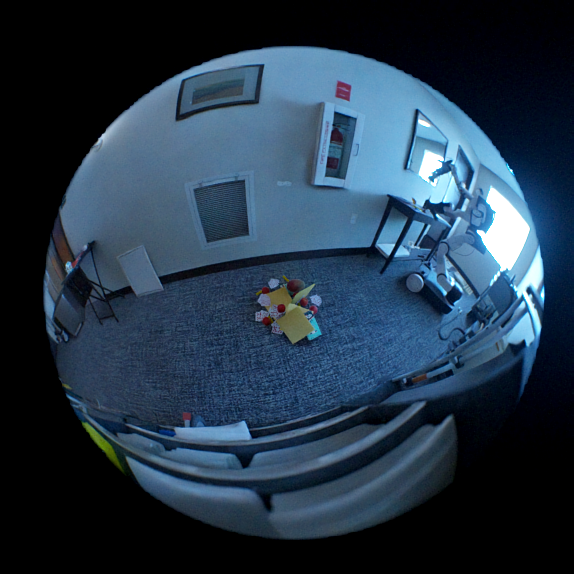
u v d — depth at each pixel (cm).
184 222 86.7
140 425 21.2
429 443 6.4
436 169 62.4
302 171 84.2
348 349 97.3
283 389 79.0
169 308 103.6
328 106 40.2
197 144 48.3
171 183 60.8
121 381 53.2
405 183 99.1
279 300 114.1
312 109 45.4
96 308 82.0
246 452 23.7
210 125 40.8
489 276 114.5
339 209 115.9
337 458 11.4
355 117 46.3
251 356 90.1
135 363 68.0
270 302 111.8
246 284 126.1
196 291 117.2
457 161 63.7
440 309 117.0
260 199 94.3
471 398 6.7
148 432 17.4
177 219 82.5
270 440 26.6
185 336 91.7
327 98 37.1
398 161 79.8
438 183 95.5
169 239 91.0
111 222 50.2
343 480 8.4
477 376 14.5
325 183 88.4
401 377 52.0
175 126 29.7
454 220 153.4
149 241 83.1
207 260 120.0
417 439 10.0
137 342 78.9
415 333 106.2
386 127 53.2
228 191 82.4
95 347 55.8
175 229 87.4
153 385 63.4
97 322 72.8
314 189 97.4
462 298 143.0
